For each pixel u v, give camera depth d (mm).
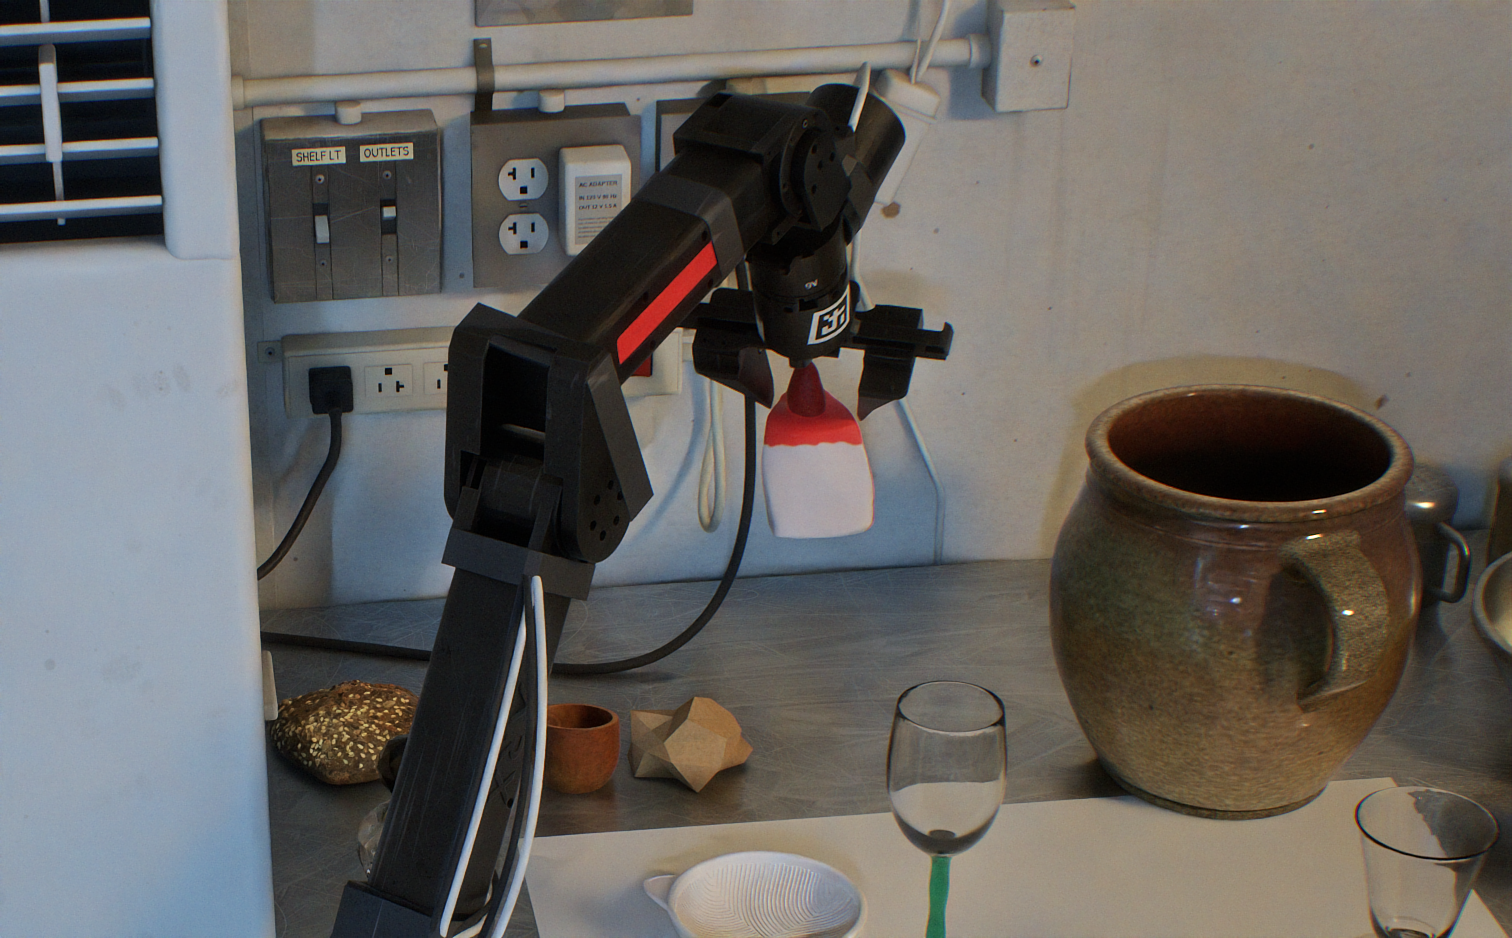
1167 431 2024
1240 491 2067
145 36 1530
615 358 1617
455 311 2214
